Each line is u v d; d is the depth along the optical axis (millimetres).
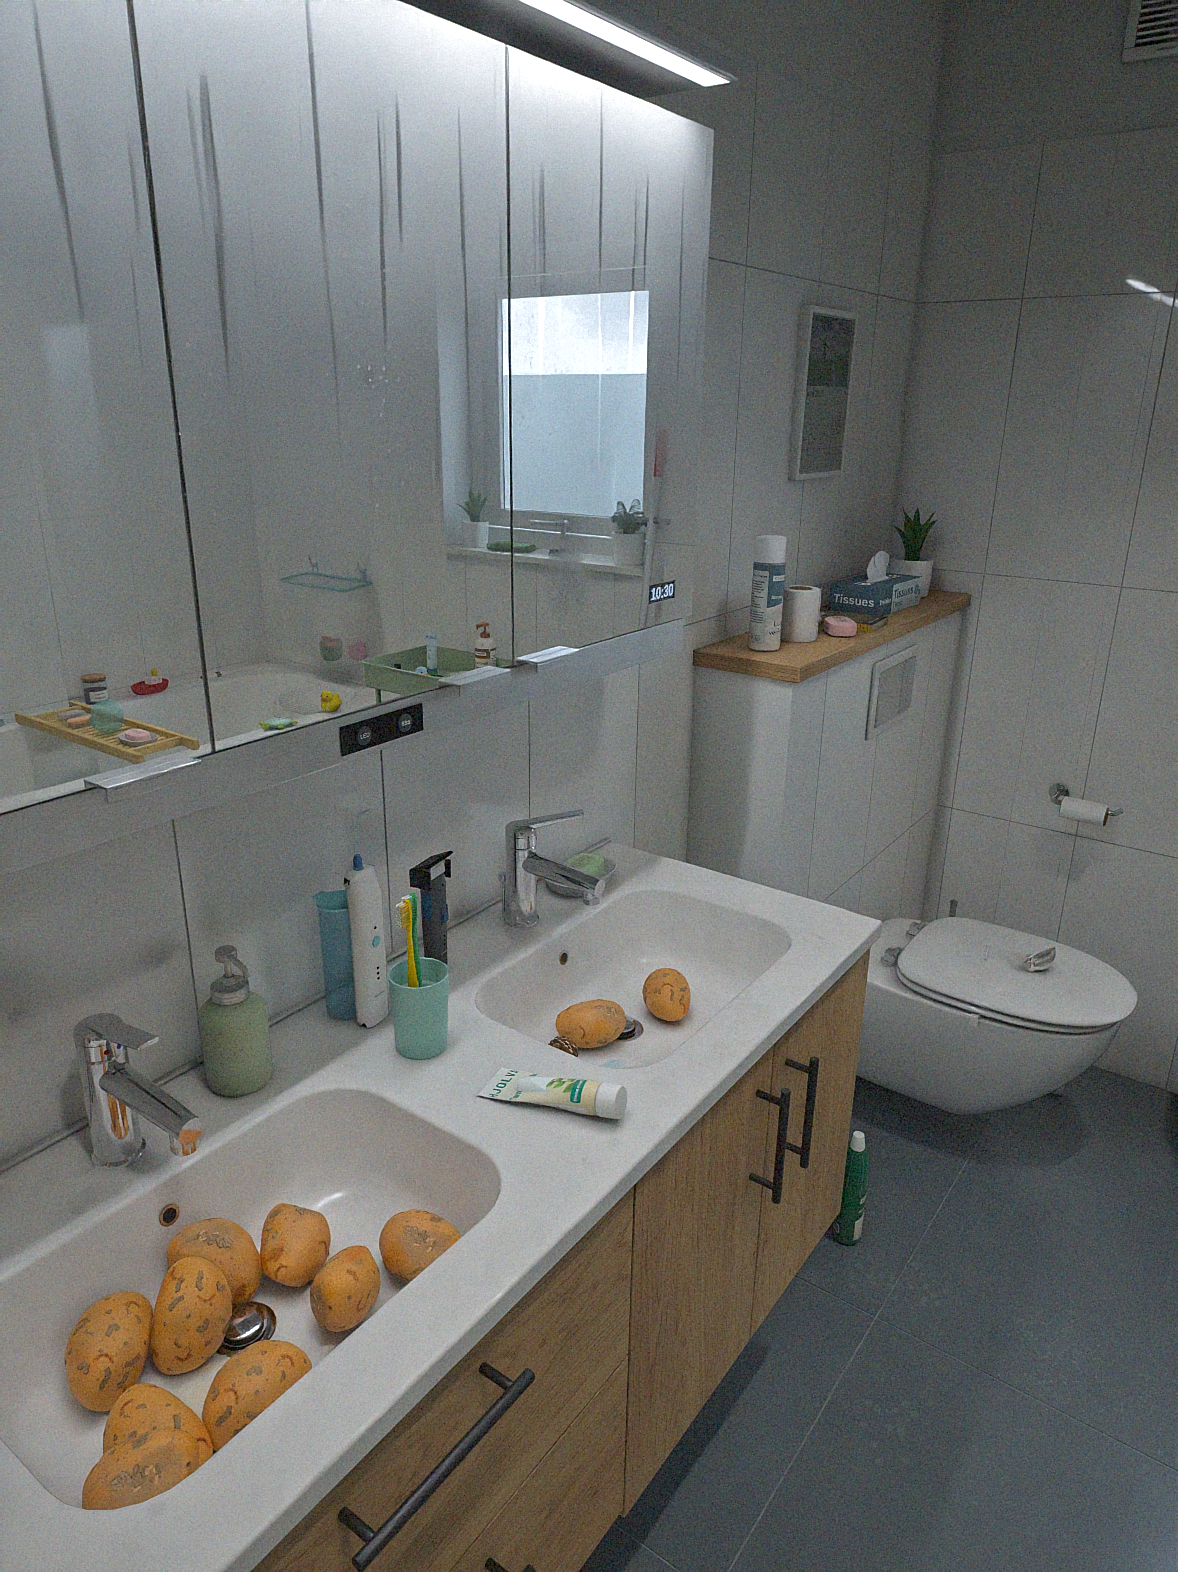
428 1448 878
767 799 1942
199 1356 947
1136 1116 2492
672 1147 1148
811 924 1545
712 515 1895
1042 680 2503
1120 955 2566
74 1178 1028
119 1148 1038
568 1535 1140
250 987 1253
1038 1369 1835
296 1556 765
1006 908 2704
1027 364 2343
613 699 1759
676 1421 1332
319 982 1344
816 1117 1535
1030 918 2674
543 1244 953
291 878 1269
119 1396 915
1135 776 2437
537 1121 1116
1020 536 2447
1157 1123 2468
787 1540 1555
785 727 1880
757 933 1573
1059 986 2177
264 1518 718
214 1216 1070
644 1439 1258
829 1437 1710
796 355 2026
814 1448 1692
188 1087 1166
